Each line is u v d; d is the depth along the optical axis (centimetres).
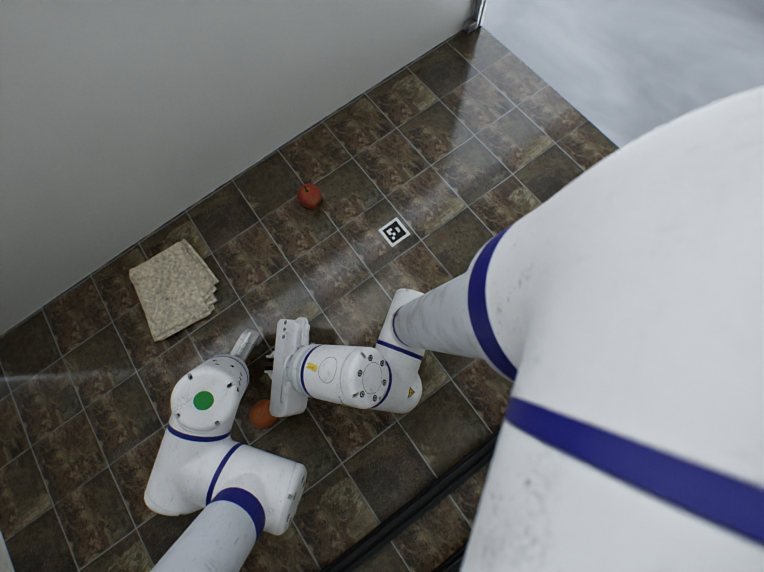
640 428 5.9
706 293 6.0
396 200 87.0
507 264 14.8
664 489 5.3
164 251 83.5
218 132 77.4
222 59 64.3
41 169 59.9
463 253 82.2
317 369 52.8
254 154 90.0
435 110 93.1
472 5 94.1
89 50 50.5
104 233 80.3
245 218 88.6
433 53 98.2
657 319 6.4
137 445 75.9
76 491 74.2
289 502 46.0
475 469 67.4
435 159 89.2
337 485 71.1
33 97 50.8
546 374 8.5
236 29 61.4
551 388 8.1
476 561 8.4
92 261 85.0
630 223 8.0
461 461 69.7
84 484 74.5
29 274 76.1
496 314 15.7
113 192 73.0
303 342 63.1
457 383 74.7
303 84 81.1
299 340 63.7
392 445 72.4
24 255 71.5
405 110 93.8
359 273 82.7
